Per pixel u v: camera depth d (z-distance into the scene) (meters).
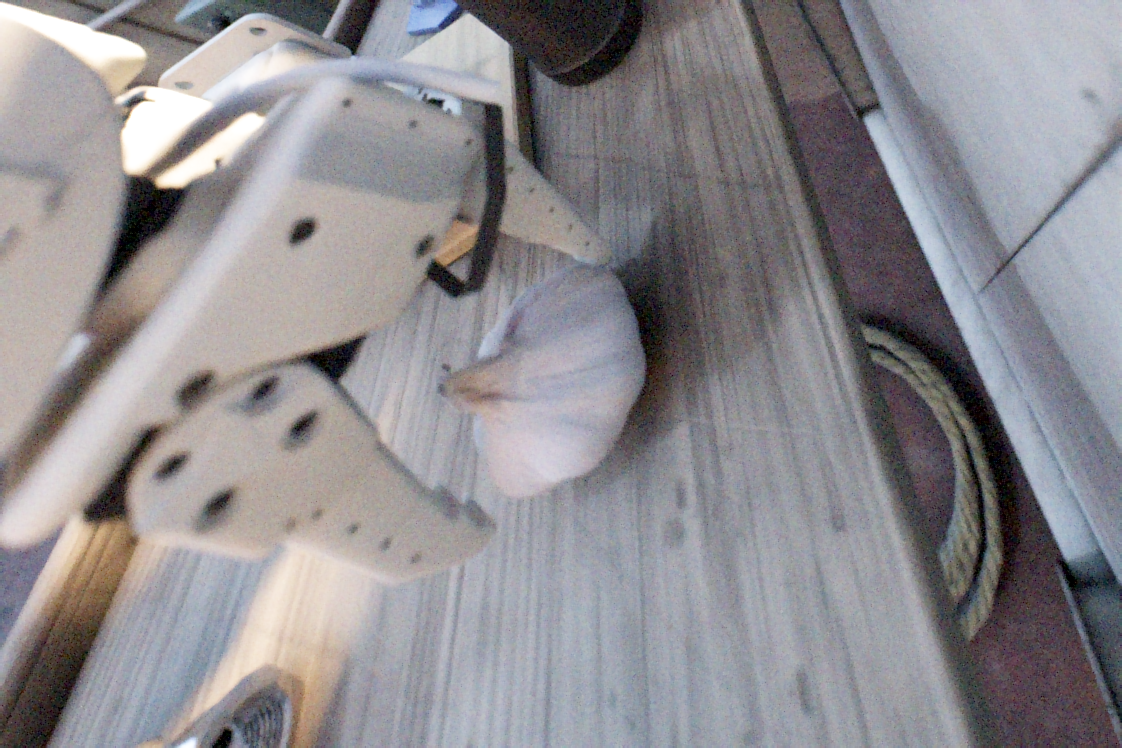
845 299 0.141
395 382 0.168
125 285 0.066
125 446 0.058
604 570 0.116
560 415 0.108
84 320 0.064
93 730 0.140
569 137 0.204
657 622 0.107
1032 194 0.126
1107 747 0.505
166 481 0.061
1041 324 0.216
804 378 0.123
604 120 0.202
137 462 0.062
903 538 0.101
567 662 0.109
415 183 0.089
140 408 0.059
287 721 0.120
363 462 0.087
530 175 0.121
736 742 0.093
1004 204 0.170
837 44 0.782
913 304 0.794
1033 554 0.598
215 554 0.157
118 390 0.059
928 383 0.683
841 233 0.904
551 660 0.110
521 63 0.241
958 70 0.144
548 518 0.127
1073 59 0.069
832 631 0.097
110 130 0.065
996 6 0.089
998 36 0.095
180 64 0.180
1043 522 0.609
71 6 1.131
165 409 0.061
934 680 0.089
